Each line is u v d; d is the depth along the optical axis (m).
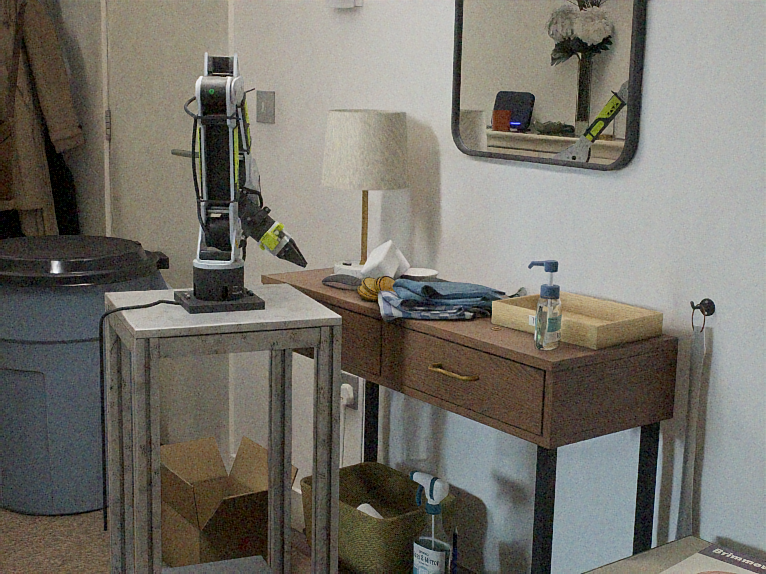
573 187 2.262
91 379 3.188
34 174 3.937
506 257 2.433
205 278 2.122
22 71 3.910
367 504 2.688
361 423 2.834
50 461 3.201
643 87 2.102
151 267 3.270
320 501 2.145
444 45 2.526
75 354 3.150
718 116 1.979
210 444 3.103
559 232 2.304
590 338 1.965
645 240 2.132
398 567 2.456
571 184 2.266
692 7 2.000
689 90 2.022
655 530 2.180
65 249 3.259
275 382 2.383
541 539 1.959
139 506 2.016
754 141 1.927
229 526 2.795
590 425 1.956
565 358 1.896
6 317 3.109
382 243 2.773
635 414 2.025
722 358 2.021
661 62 2.064
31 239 3.422
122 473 2.303
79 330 3.131
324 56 2.891
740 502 2.019
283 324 2.054
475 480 2.583
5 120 3.870
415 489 2.642
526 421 1.938
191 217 3.533
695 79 2.010
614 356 1.965
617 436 2.233
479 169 2.474
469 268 2.531
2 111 3.866
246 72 3.194
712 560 1.908
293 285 2.471
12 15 3.870
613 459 2.247
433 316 2.158
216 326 2.008
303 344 2.078
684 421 2.100
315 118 2.948
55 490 3.223
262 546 2.856
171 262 3.668
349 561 2.507
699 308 2.017
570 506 2.353
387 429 2.829
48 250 3.236
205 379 3.561
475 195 2.492
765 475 1.972
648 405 2.043
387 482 2.718
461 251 2.546
